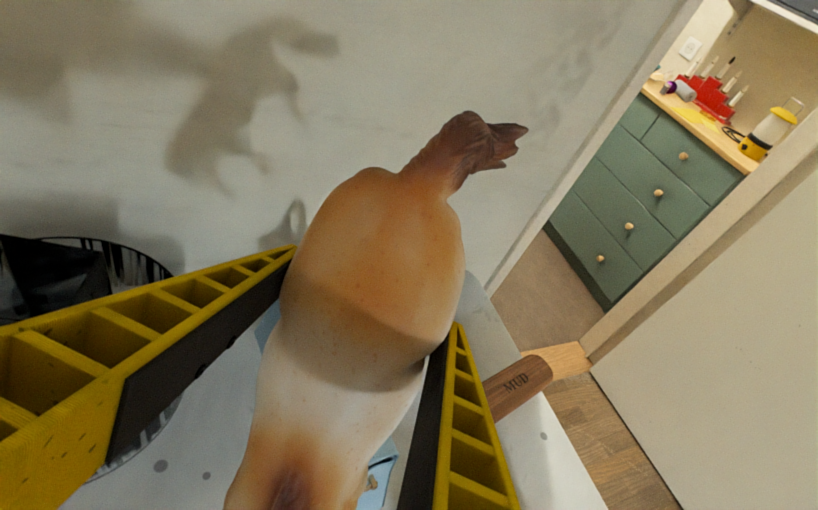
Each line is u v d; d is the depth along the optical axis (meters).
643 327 1.543
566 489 0.555
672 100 1.848
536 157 0.676
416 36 0.461
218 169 0.493
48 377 0.065
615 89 0.627
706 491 1.376
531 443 0.586
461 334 0.132
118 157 0.442
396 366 0.116
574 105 0.621
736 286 1.280
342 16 0.419
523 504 0.522
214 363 0.515
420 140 0.568
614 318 1.709
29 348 0.064
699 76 1.955
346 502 0.127
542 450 0.584
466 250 0.797
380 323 0.112
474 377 0.112
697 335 1.383
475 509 0.077
